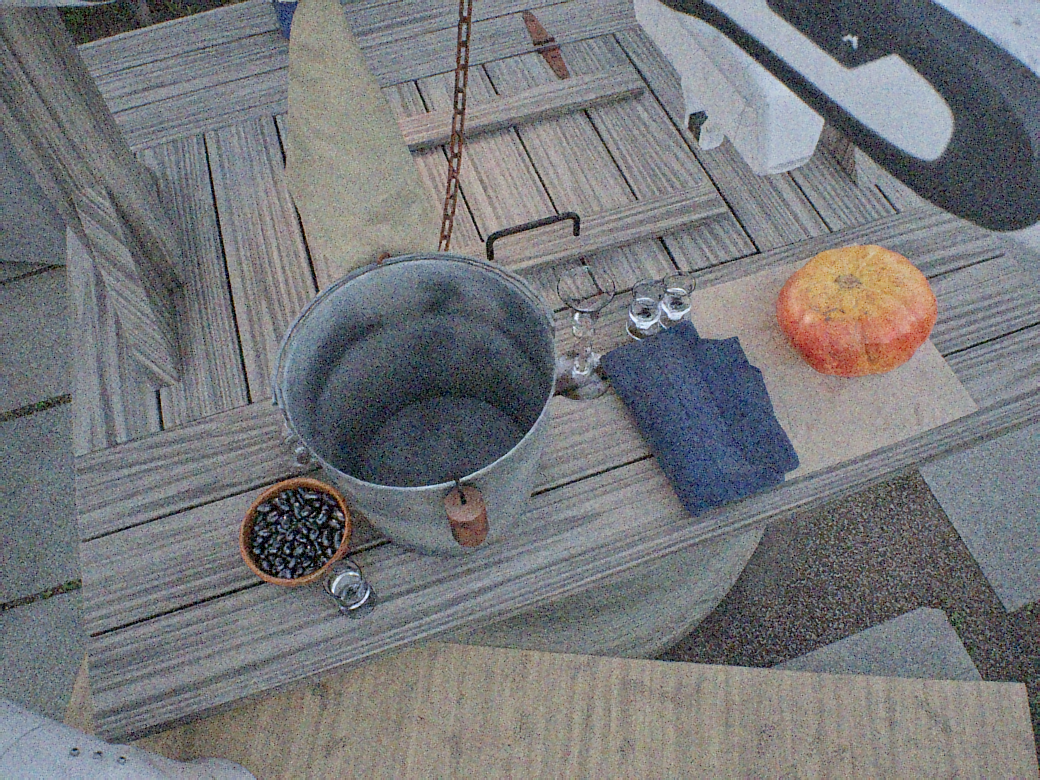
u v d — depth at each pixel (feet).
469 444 3.075
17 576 5.550
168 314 3.398
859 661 5.114
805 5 0.919
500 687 2.856
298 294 3.492
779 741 2.730
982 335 3.293
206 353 3.343
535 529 2.904
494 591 2.789
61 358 6.532
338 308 2.598
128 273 3.089
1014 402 3.122
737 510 2.921
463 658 2.912
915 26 0.809
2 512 5.813
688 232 3.620
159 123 4.121
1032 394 3.139
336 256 2.622
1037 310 3.355
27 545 5.673
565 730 2.773
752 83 1.553
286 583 2.671
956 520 5.595
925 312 2.890
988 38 0.776
